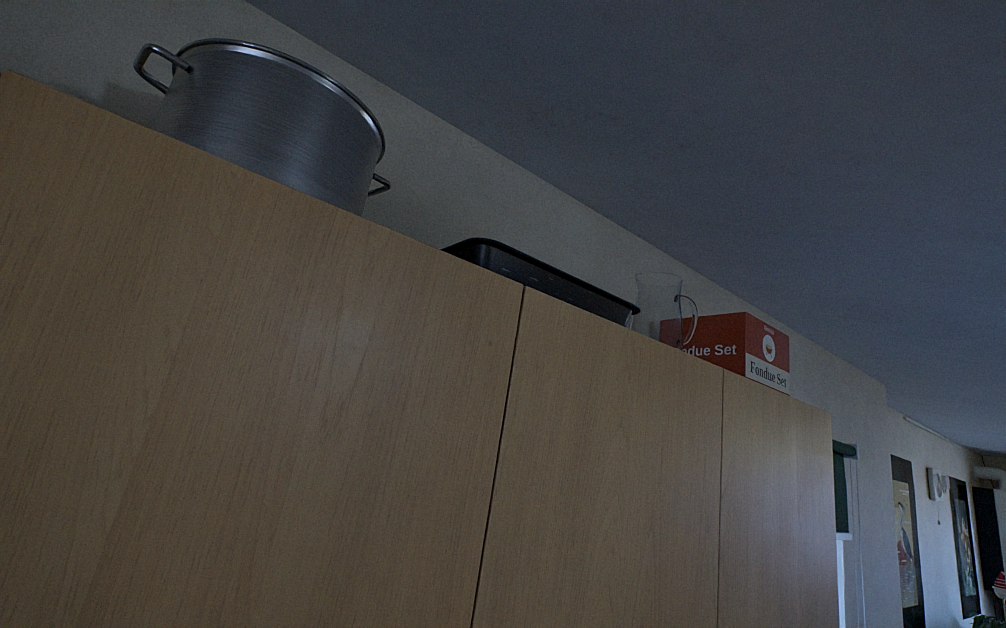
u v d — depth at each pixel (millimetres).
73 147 346
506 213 1021
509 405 556
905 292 1367
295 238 433
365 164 582
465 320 535
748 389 912
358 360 453
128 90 638
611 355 680
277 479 397
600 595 603
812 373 1906
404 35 761
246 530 379
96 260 345
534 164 1051
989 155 805
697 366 813
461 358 525
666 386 751
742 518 835
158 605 340
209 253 390
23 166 328
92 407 333
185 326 373
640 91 794
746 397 903
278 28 774
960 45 626
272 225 423
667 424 739
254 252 411
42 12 594
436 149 932
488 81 829
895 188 928
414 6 706
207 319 382
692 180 1012
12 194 323
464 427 515
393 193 861
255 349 401
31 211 328
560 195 1135
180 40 684
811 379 1891
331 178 524
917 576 2866
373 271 475
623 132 900
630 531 653
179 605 347
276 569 388
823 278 1366
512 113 900
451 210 934
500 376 554
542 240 1077
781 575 891
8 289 315
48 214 333
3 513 300
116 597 327
